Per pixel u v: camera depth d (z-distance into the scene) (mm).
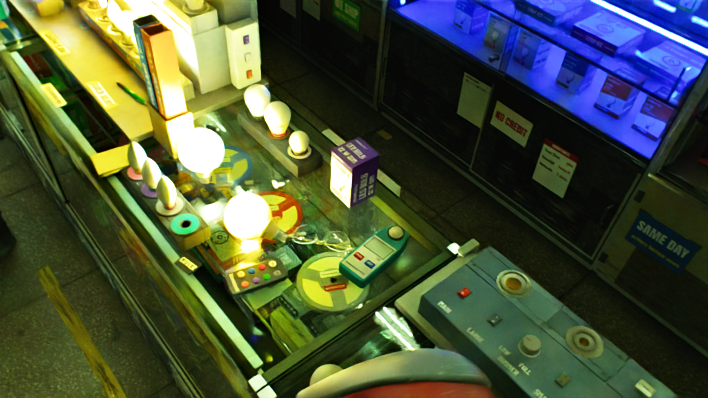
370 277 1112
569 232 2331
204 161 1196
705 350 2049
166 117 1272
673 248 1965
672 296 2056
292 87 3161
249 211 1126
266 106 1376
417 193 2644
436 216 2552
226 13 1390
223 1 1367
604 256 2213
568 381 923
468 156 2621
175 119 1277
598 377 933
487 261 1088
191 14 1345
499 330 984
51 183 2123
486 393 334
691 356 2130
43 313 2123
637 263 2109
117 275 1853
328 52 3118
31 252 2310
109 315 2131
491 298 1028
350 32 2889
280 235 1163
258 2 3423
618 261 2173
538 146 2257
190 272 1123
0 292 2176
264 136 1361
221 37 1422
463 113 2521
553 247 2461
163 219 1168
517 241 2474
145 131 1379
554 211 2343
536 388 914
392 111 2904
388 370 339
